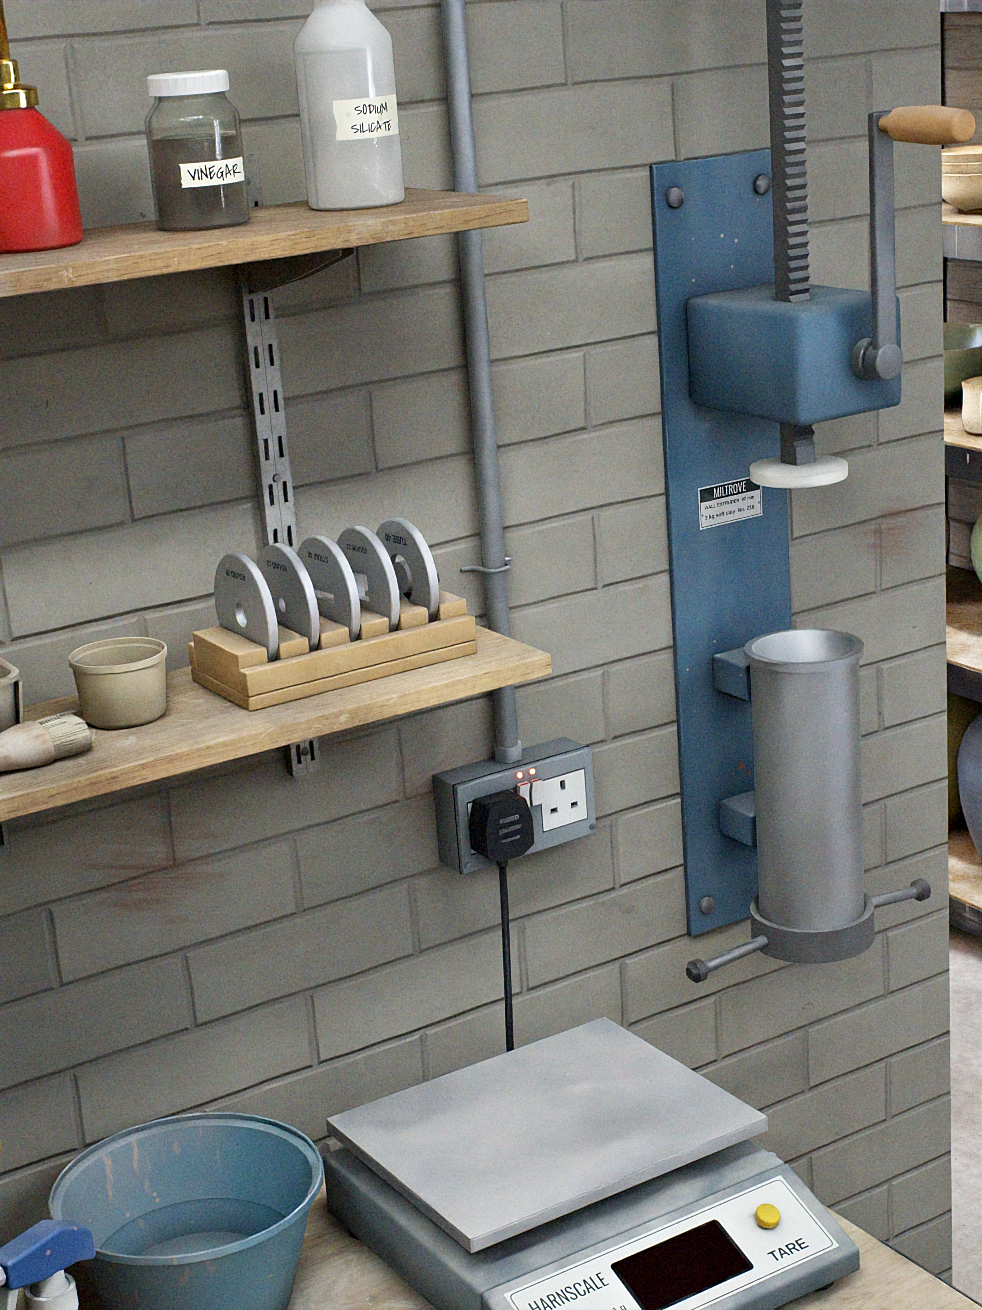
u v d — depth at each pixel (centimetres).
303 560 176.4
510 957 206.3
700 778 213.0
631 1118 182.7
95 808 179.7
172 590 179.1
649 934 215.0
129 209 169.9
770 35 186.2
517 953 206.6
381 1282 181.3
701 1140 178.5
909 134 178.5
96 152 167.5
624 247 195.5
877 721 225.2
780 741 201.2
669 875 214.7
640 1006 216.4
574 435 197.1
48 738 157.8
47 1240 150.4
